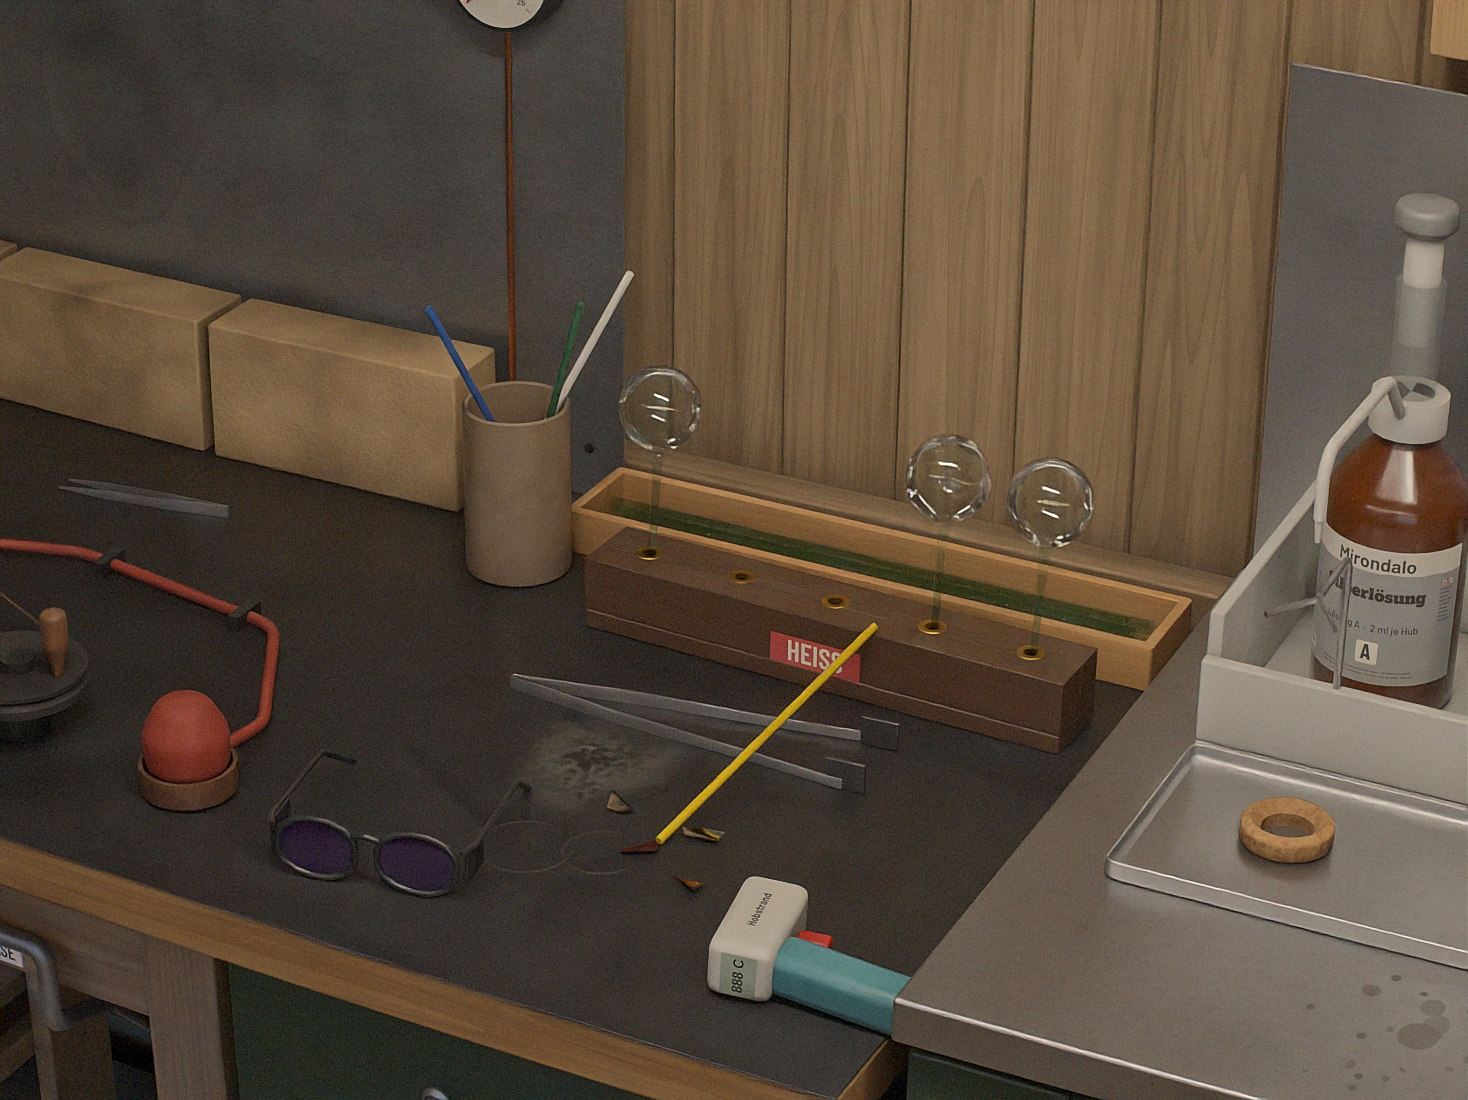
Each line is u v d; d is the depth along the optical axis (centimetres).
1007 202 240.1
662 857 213.9
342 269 263.5
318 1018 213.3
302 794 220.1
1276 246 231.6
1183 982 190.8
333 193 261.0
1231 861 201.9
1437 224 202.9
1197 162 231.9
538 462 242.9
